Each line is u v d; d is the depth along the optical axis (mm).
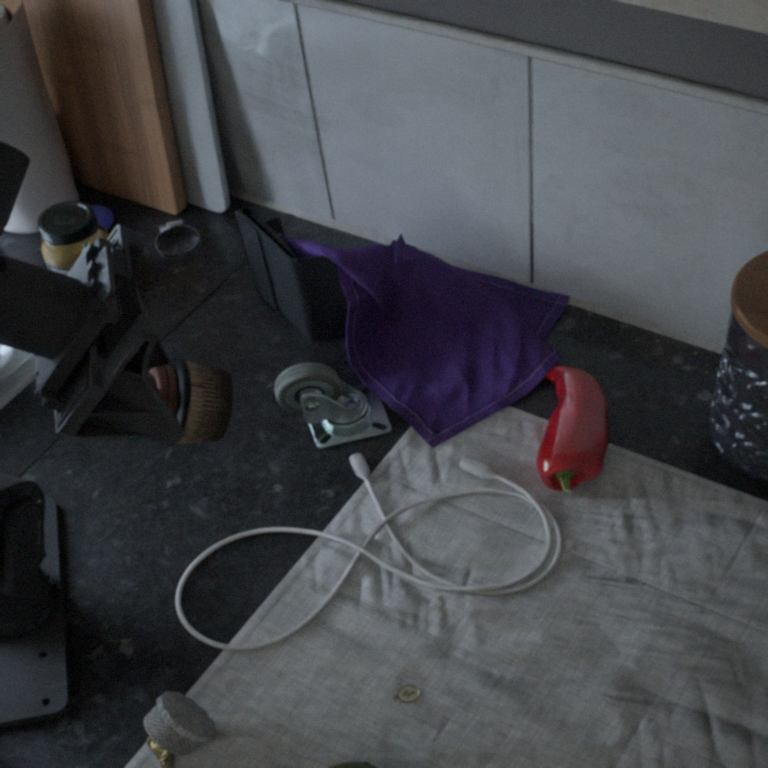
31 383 1008
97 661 815
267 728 768
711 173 832
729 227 861
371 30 902
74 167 1182
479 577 834
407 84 926
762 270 798
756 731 735
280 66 988
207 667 805
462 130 933
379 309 978
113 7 995
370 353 981
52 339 700
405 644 802
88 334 693
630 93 817
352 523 876
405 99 940
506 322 968
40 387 717
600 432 878
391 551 856
